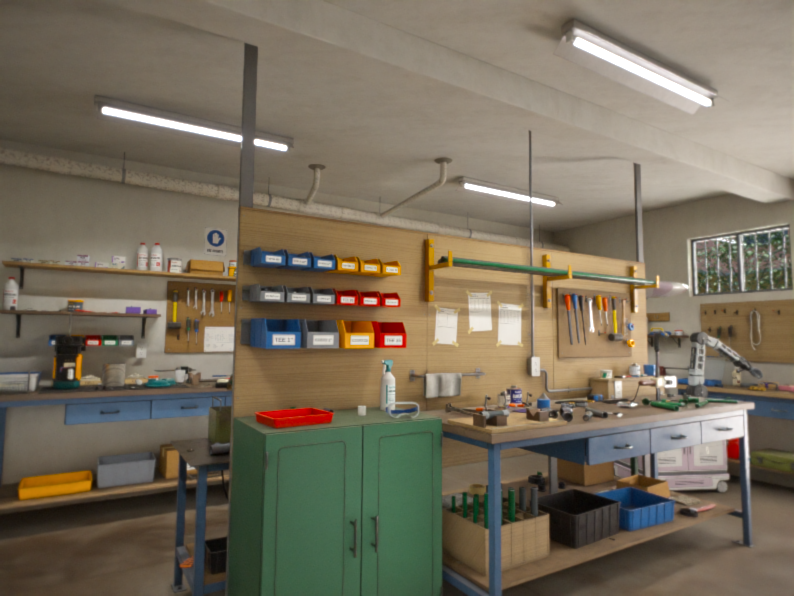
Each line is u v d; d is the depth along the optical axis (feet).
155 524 11.270
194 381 12.617
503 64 8.713
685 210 17.455
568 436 7.729
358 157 13.286
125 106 10.187
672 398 11.244
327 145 12.472
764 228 15.563
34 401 10.467
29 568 9.100
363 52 7.370
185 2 6.260
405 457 7.033
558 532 8.669
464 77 8.361
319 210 15.622
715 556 9.858
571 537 8.455
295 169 14.285
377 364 8.618
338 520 6.455
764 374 15.197
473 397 9.663
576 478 12.265
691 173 12.521
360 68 7.762
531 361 10.327
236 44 8.186
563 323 11.039
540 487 11.607
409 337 8.991
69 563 9.312
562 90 9.607
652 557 9.788
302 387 7.895
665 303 17.892
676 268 17.621
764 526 11.472
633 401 10.459
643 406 9.856
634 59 8.271
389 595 6.766
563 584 8.680
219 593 8.275
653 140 11.135
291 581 6.089
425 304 9.218
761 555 9.922
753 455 14.234
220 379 12.930
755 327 15.412
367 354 8.530
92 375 12.663
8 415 11.975
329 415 6.835
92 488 11.517
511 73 8.945
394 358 8.801
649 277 18.448
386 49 7.584
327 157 13.306
